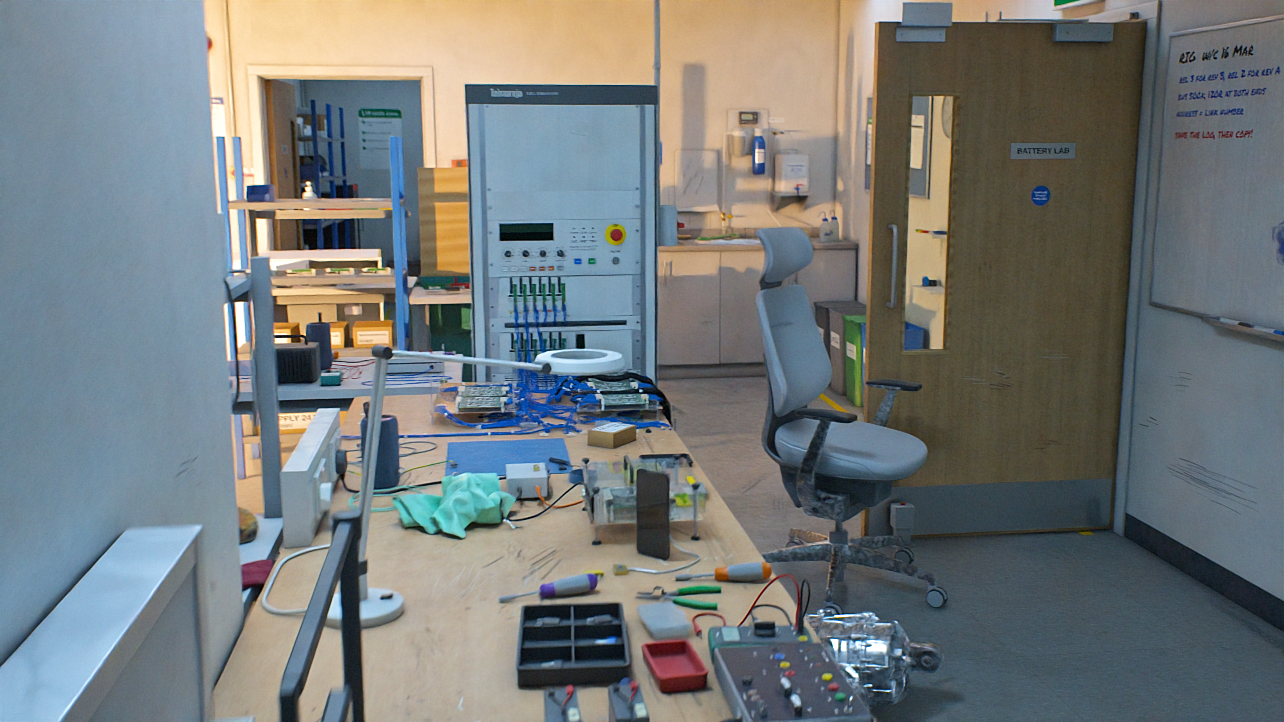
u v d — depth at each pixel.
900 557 4.542
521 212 3.812
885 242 4.639
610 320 3.957
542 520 2.496
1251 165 4.027
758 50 8.460
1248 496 4.112
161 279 1.522
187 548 1.268
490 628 1.941
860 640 3.261
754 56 8.463
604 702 1.683
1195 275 4.349
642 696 1.584
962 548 4.755
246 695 1.712
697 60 8.413
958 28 4.539
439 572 2.196
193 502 1.657
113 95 1.346
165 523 1.511
